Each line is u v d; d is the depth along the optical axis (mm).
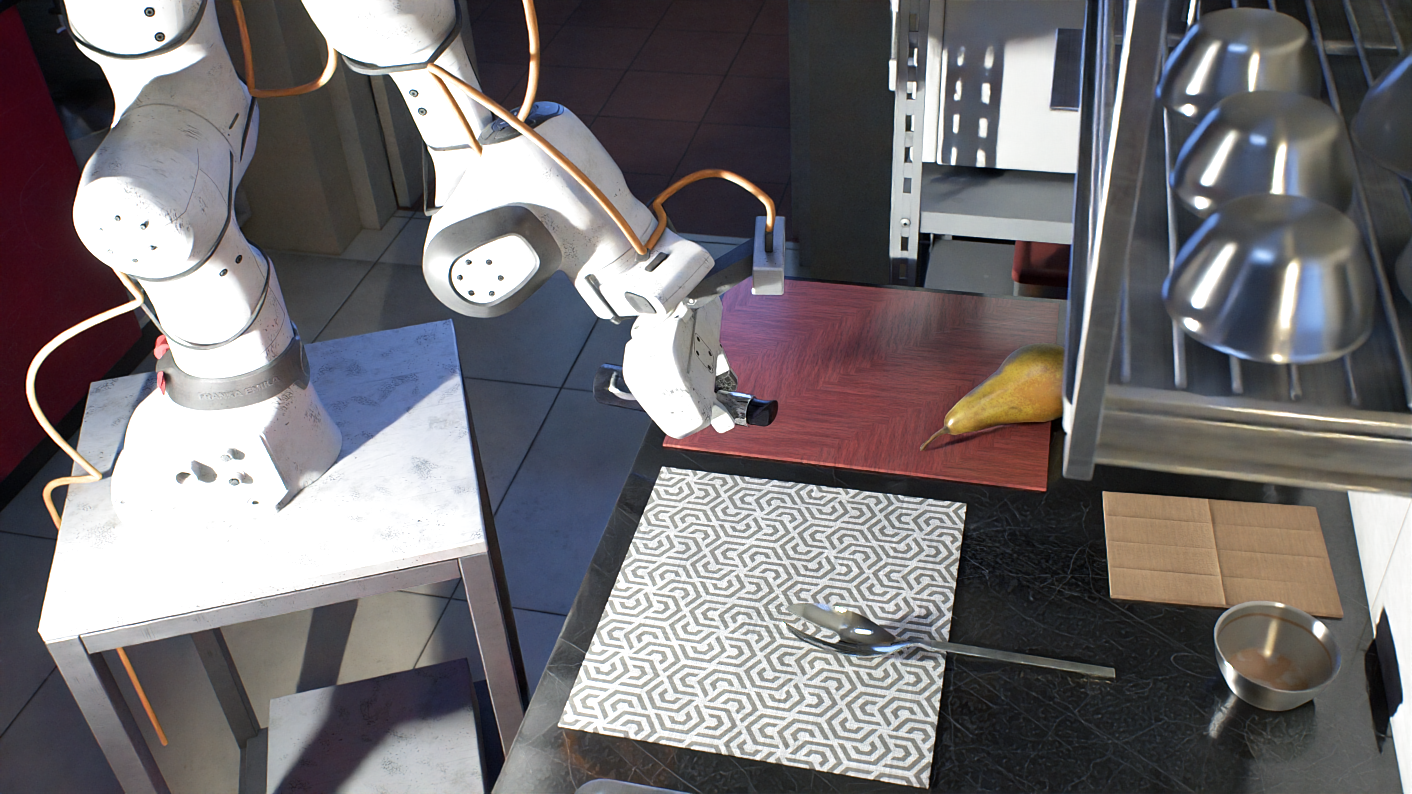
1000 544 1154
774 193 3361
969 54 1481
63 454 2694
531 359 2862
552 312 2998
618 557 1167
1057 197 1526
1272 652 1042
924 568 1135
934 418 1287
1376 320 662
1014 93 1497
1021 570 1129
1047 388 1224
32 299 2504
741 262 1105
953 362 1355
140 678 2219
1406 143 674
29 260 2485
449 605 2311
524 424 2690
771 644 1078
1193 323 583
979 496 1203
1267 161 634
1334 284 555
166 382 1273
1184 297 586
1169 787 955
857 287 1470
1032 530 1165
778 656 1068
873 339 1393
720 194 3371
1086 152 808
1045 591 1109
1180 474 1211
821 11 2571
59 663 1221
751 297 1466
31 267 2492
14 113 2411
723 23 4213
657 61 4017
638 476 1249
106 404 1451
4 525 2536
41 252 2514
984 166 1561
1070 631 1073
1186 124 831
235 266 1173
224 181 1132
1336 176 638
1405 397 615
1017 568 1131
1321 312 556
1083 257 719
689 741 1008
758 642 1080
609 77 3947
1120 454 596
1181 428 579
